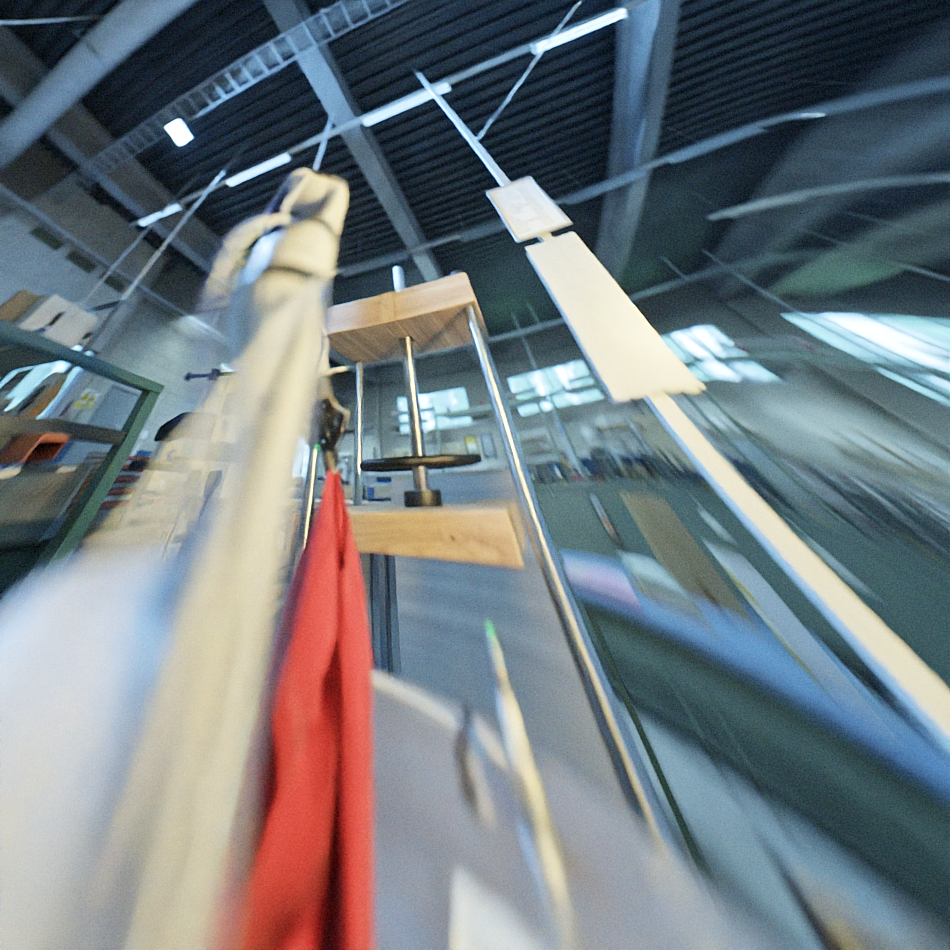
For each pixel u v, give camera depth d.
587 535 2.432
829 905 0.246
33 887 0.055
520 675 1.098
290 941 0.227
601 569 1.698
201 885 0.053
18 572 0.845
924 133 3.696
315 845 0.232
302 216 0.316
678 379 0.488
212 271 5.614
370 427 8.796
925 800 1.223
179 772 0.059
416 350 1.288
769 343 4.933
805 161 4.573
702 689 2.022
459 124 1.884
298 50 3.060
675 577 1.683
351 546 0.322
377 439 8.619
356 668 0.259
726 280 6.757
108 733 0.061
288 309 0.185
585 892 0.282
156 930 0.052
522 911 0.268
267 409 0.122
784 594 2.105
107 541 0.803
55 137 3.693
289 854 0.231
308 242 0.264
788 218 5.014
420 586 1.307
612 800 0.984
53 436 0.695
